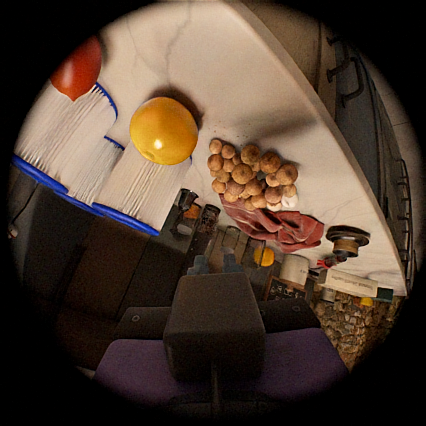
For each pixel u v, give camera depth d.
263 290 0.827
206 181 0.375
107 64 0.185
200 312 0.060
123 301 0.496
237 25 0.119
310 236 0.370
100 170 0.333
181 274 0.431
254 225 0.475
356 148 0.350
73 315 0.390
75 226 0.447
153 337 0.075
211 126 0.229
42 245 0.398
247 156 0.224
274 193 0.264
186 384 0.054
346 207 0.281
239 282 0.075
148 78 0.190
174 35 0.139
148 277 0.543
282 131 0.198
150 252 0.554
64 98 0.190
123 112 0.259
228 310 0.060
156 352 0.066
